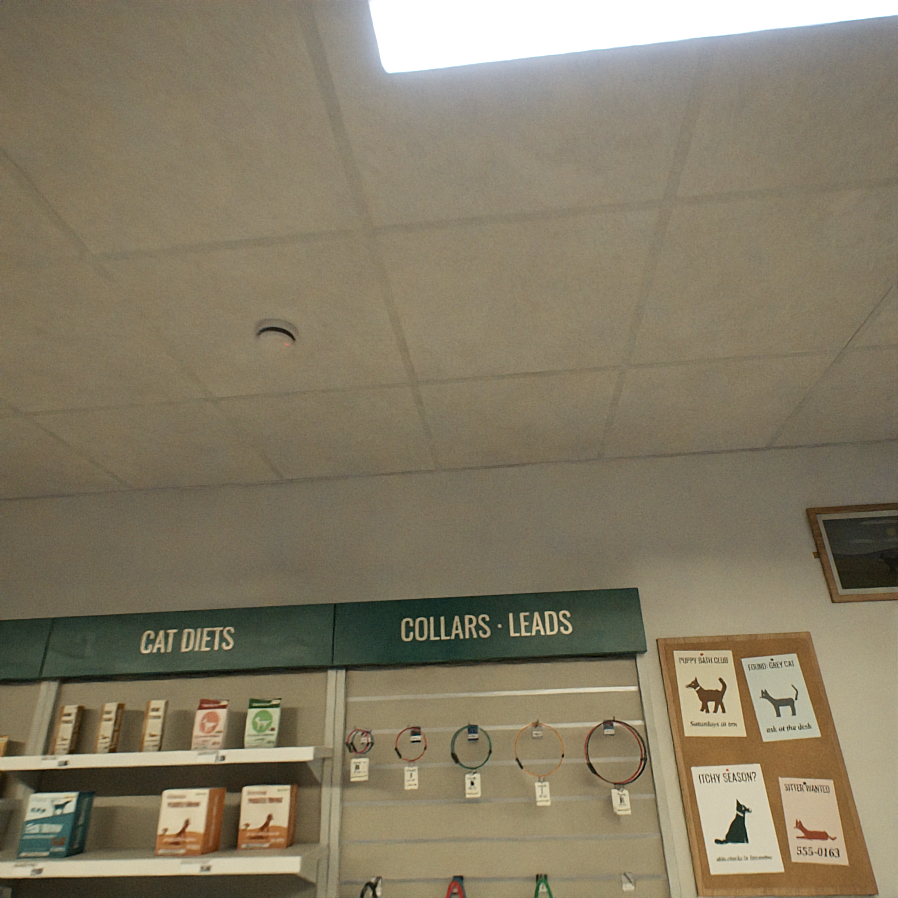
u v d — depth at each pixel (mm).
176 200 1223
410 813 1929
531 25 596
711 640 2055
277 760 1821
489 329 1623
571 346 1702
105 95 1027
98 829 1996
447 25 594
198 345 1649
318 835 1929
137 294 1464
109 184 1184
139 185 1188
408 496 2395
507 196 1237
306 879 1883
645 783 1901
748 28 603
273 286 1452
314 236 1315
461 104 1059
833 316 1615
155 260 1367
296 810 1939
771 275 1467
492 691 2052
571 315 1581
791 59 1006
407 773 1886
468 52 617
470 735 2000
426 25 593
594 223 1307
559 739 1974
